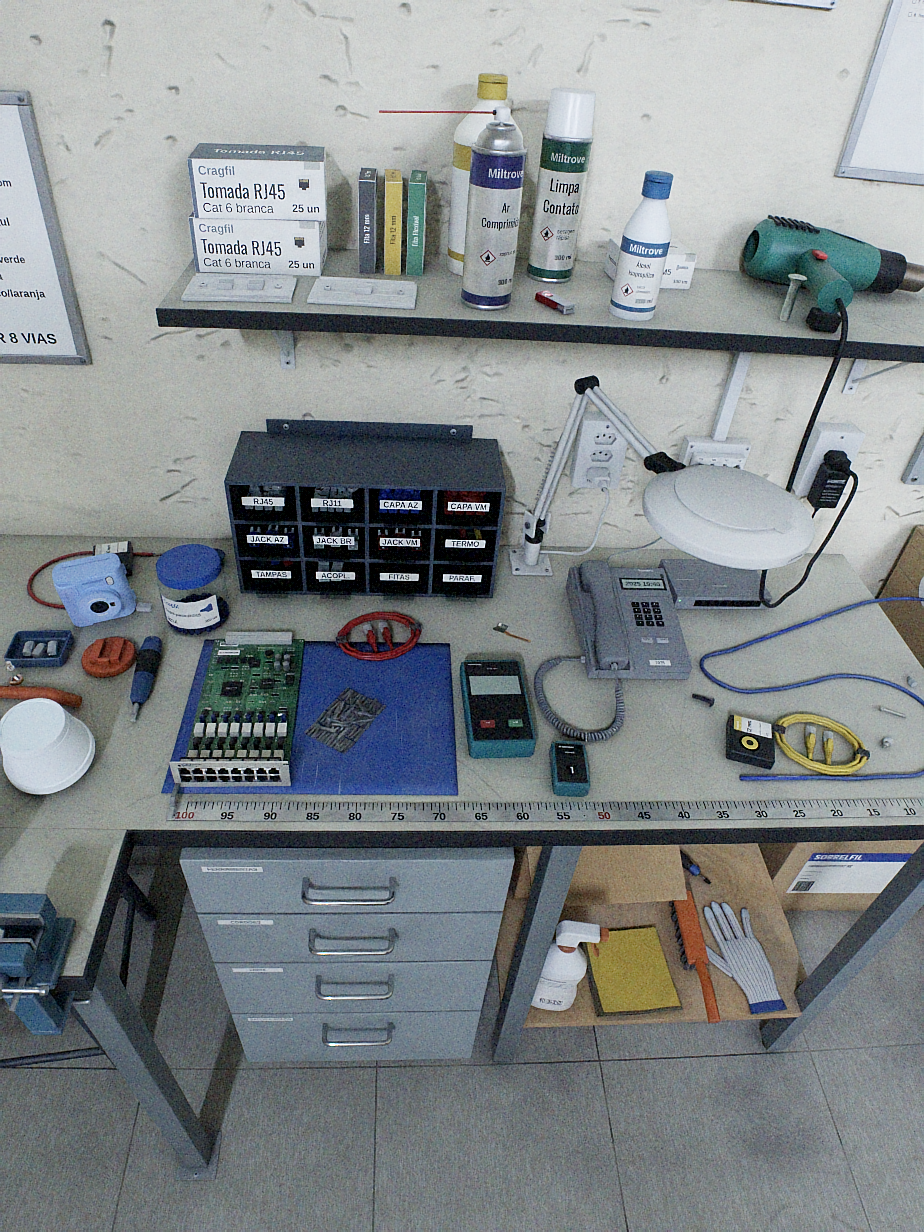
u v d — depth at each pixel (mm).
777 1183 1365
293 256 896
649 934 1500
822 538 1359
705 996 1365
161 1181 1315
